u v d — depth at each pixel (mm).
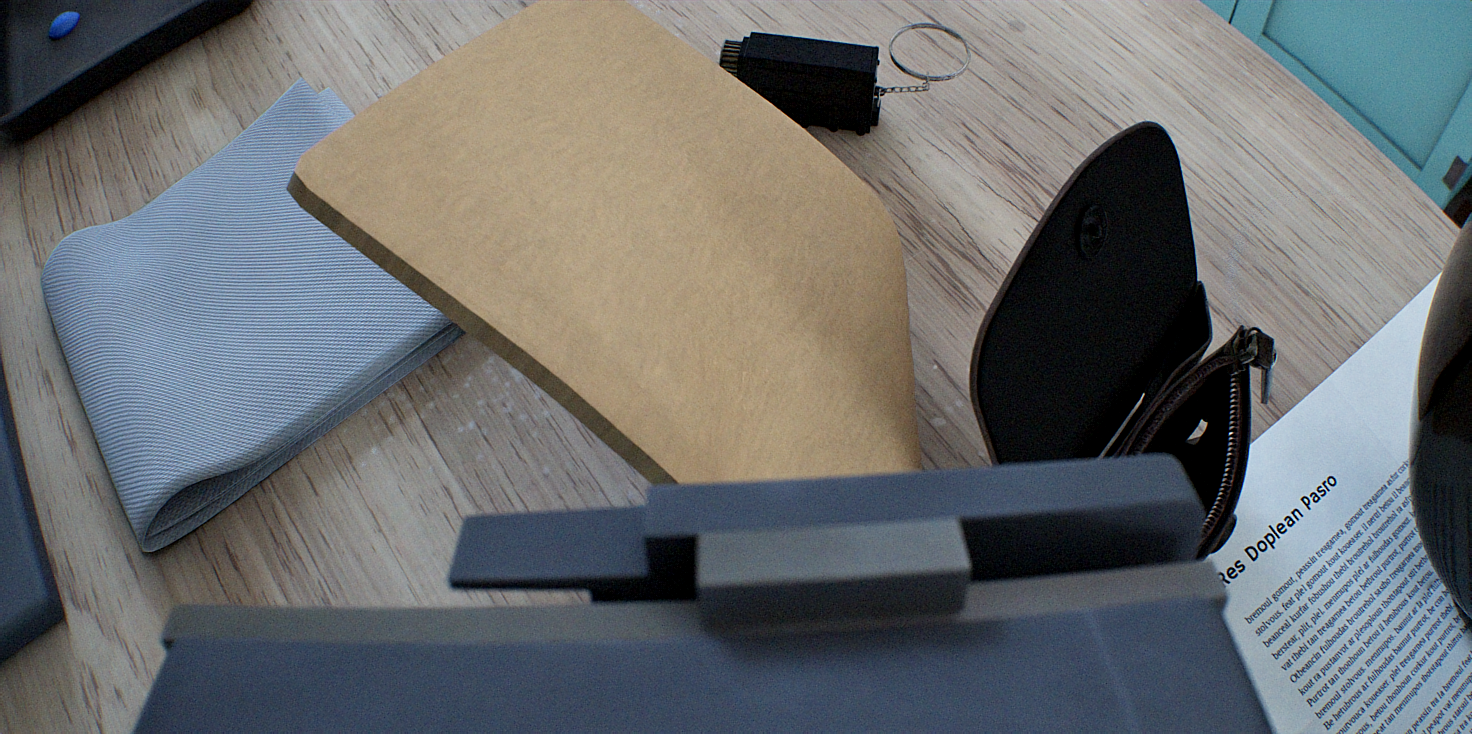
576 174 213
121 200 358
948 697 79
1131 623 84
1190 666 79
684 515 93
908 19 386
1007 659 82
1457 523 216
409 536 284
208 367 304
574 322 180
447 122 196
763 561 88
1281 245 327
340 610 92
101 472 297
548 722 80
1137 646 82
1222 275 321
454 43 389
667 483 175
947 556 86
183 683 83
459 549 98
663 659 85
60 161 374
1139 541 92
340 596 275
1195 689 77
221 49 401
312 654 86
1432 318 210
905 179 343
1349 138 354
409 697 82
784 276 243
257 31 405
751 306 232
